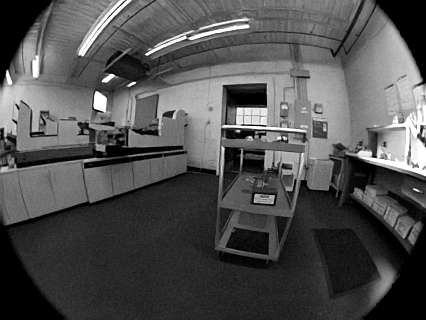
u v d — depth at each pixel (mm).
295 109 2380
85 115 3955
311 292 375
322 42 1735
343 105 1962
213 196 2028
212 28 1772
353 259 442
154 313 312
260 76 2673
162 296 446
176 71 3539
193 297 477
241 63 2802
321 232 952
